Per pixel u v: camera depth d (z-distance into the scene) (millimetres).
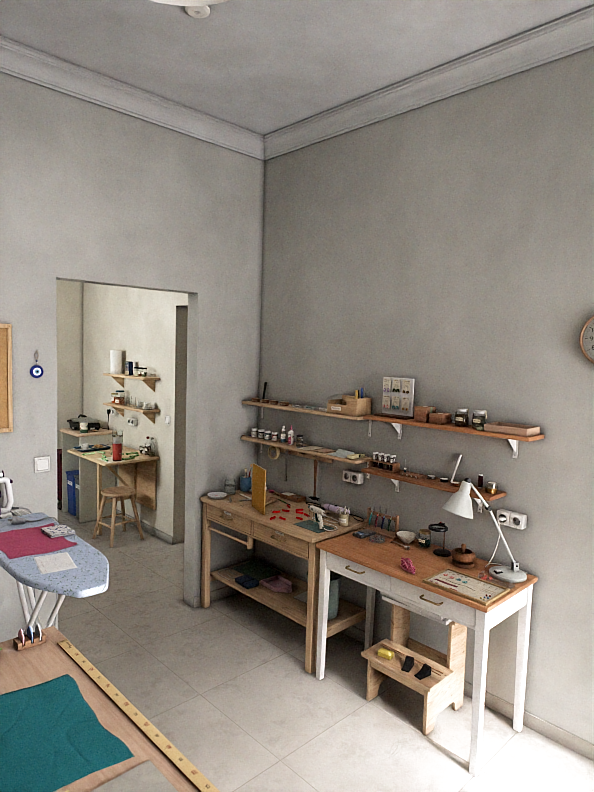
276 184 3769
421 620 3043
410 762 2378
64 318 5985
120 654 3144
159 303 4931
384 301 3150
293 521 3211
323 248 3476
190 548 3735
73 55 2757
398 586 2563
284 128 3564
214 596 3842
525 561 2611
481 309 2727
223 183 3631
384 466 3061
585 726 2442
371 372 3235
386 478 3183
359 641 3360
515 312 2604
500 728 2612
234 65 2809
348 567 2782
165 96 3180
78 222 3003
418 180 2961
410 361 3037
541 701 2579
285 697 2798
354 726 2596
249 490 3789
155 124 3268
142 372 4933
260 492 3355
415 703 2780
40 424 2950
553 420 2496
